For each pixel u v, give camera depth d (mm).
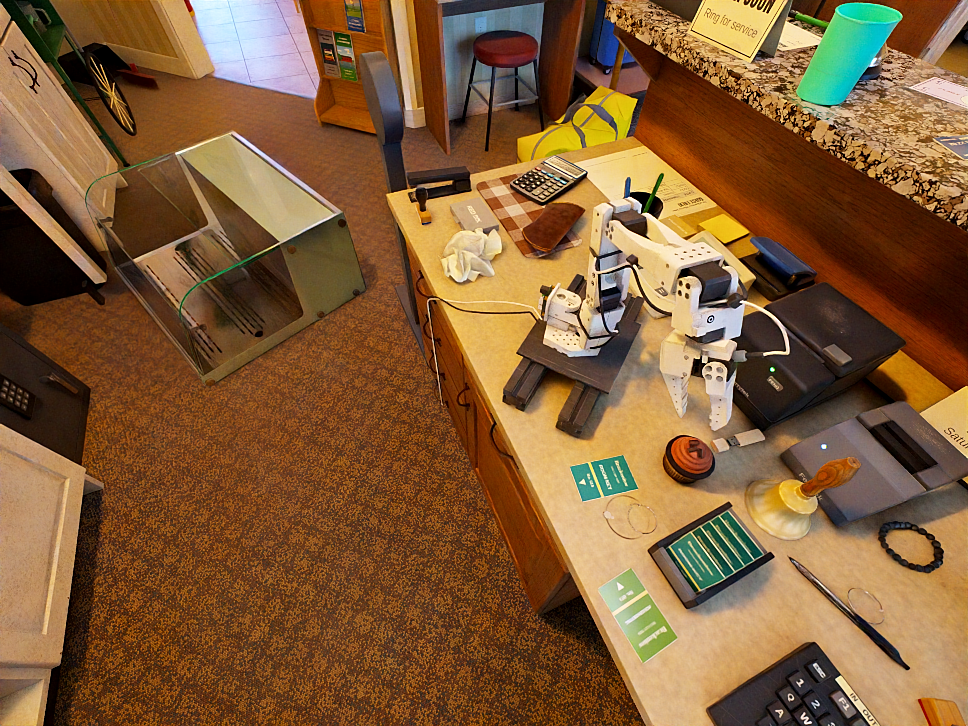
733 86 729
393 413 1564
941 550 577
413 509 1364
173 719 1074
